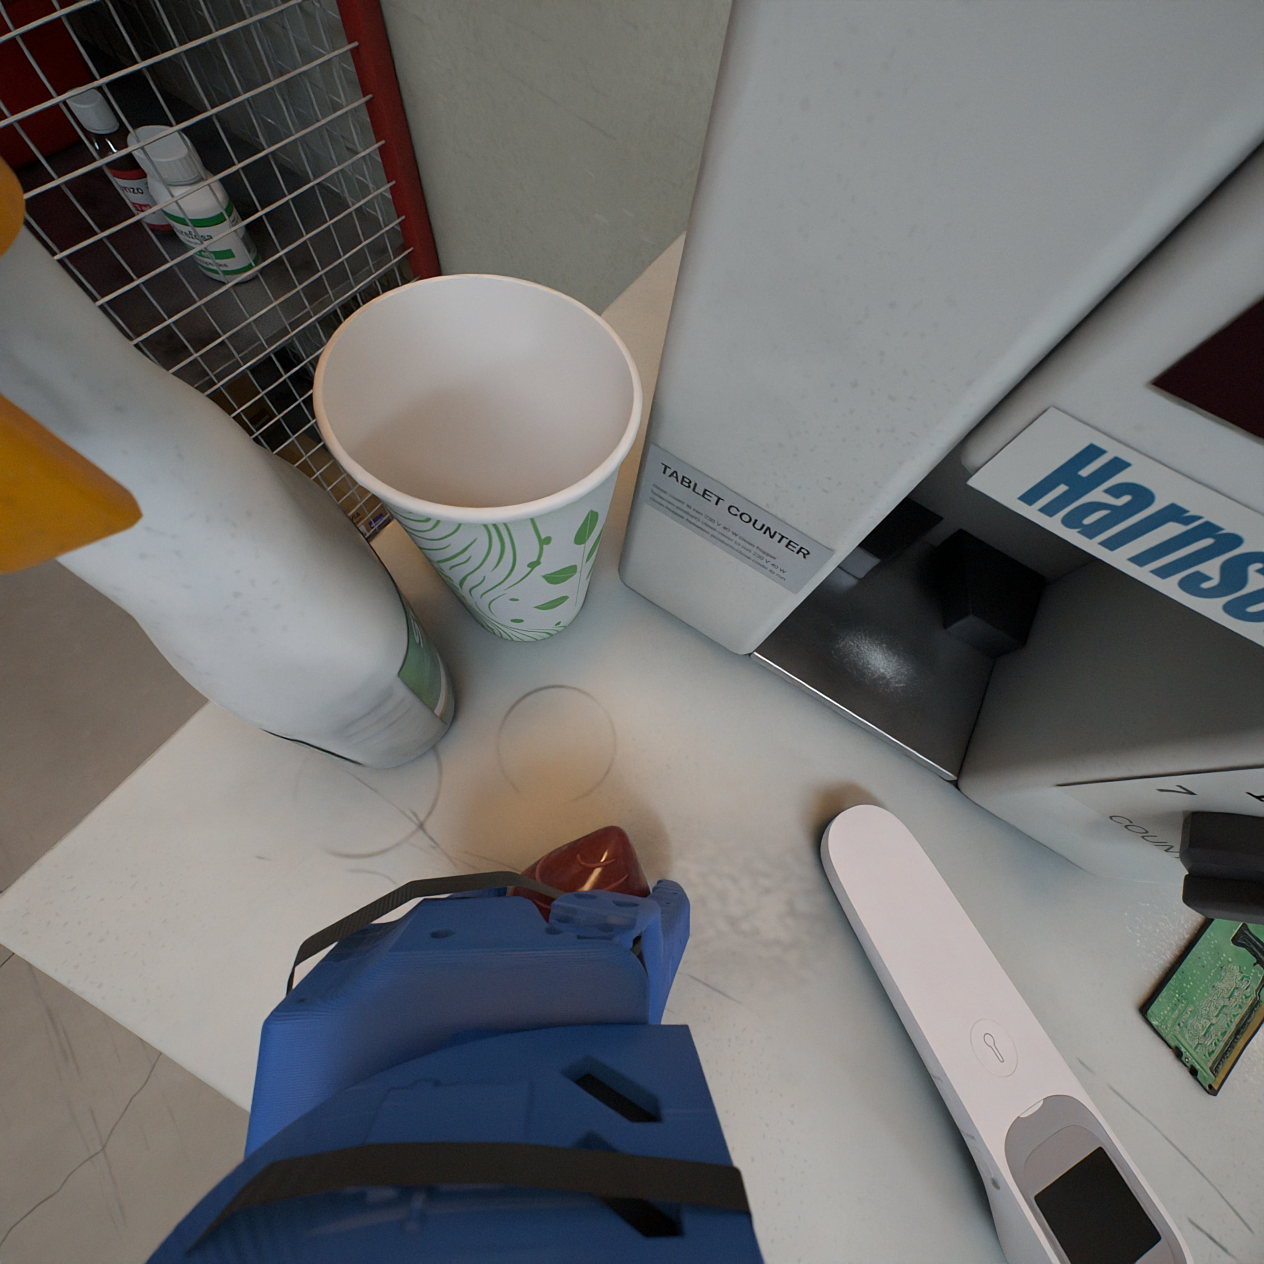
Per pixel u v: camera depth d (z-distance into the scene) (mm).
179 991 165
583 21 435
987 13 62
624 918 106
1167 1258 144
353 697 128
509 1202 57
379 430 150
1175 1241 145
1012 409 95
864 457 115
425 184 632
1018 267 77
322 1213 56
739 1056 182
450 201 631
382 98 545
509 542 133
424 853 189
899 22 66
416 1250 52
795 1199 171
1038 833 208
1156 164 65
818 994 193
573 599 200
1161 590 105
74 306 70
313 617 111
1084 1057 200
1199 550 96
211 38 428
